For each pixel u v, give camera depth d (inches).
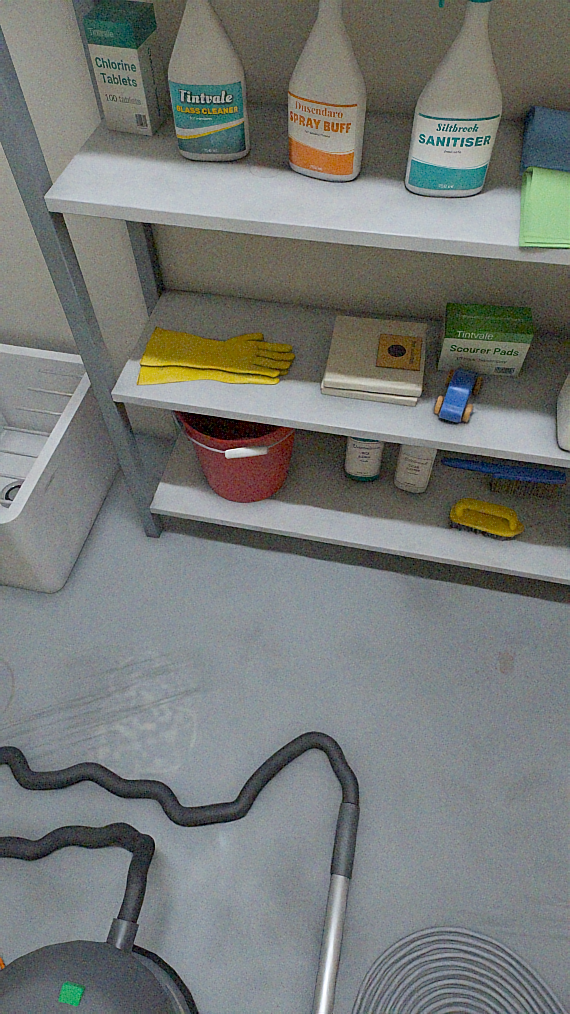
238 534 64.70
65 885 47.57
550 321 49.87
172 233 50.80
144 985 33.84
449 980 43.65
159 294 54.29
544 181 33.29
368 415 45.97
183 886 47.29
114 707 54.91
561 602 59.52
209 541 64.31
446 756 51.96
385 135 38.66
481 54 29.60
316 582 61.32
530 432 44.64
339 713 54.11
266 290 53.17
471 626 58.35
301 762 51.94
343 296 52.01
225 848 48.60
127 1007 32.28
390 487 60.78
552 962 44.36
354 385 45.75
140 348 50.70
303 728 53.47
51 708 55.03
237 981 44.11
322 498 60.24
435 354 49.44
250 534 64.66
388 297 51.18
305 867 47.76
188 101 34.92
